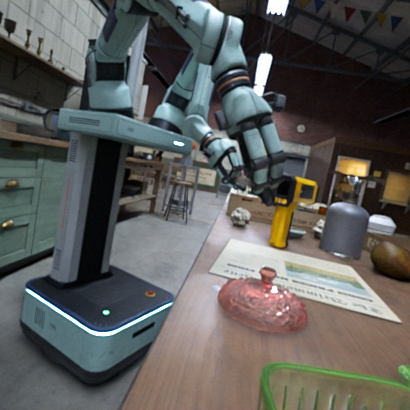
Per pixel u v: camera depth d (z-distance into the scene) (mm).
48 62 2345
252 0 11456
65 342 1147
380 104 12033
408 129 11980
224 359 270
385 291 566
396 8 8495
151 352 260
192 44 542
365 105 12106
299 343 322
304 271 587
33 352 1254
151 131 1174
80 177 1294
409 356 338
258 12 12075
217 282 452
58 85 2865
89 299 1266
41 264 2134
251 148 467
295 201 759
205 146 1058
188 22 529
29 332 1262
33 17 2396
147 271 2383
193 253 3107
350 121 12209
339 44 11525
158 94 13062
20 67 2365
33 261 2149
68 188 1308
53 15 2614
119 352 1152
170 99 1410
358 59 11895
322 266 651
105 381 1173
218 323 331
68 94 3042
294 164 12832
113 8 787
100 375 1094
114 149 1413
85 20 3081
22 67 2387
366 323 405
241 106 466
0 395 1022
